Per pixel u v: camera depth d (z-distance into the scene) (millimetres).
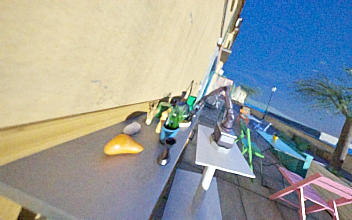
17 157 204
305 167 1781
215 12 1353
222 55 4746
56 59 215
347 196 801
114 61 332
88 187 206
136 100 505
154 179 268
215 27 1733
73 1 209
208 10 1048
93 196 197
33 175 193
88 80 283
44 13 183
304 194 901
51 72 215
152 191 241
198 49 1232
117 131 380
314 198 901
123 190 223
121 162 278
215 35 2037
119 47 331
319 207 958
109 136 345
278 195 1056
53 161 224
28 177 188
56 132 247
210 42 1805
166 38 550
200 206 745
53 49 207
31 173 195
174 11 530
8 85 176
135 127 397
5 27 156
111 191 213
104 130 361
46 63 205
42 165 211
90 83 291
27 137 207
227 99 788
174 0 499
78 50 242
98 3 245
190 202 799
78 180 210
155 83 611
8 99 180
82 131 303
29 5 167
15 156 201
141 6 350
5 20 154
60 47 215
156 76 593
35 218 285
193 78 1568
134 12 335
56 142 254
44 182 190
